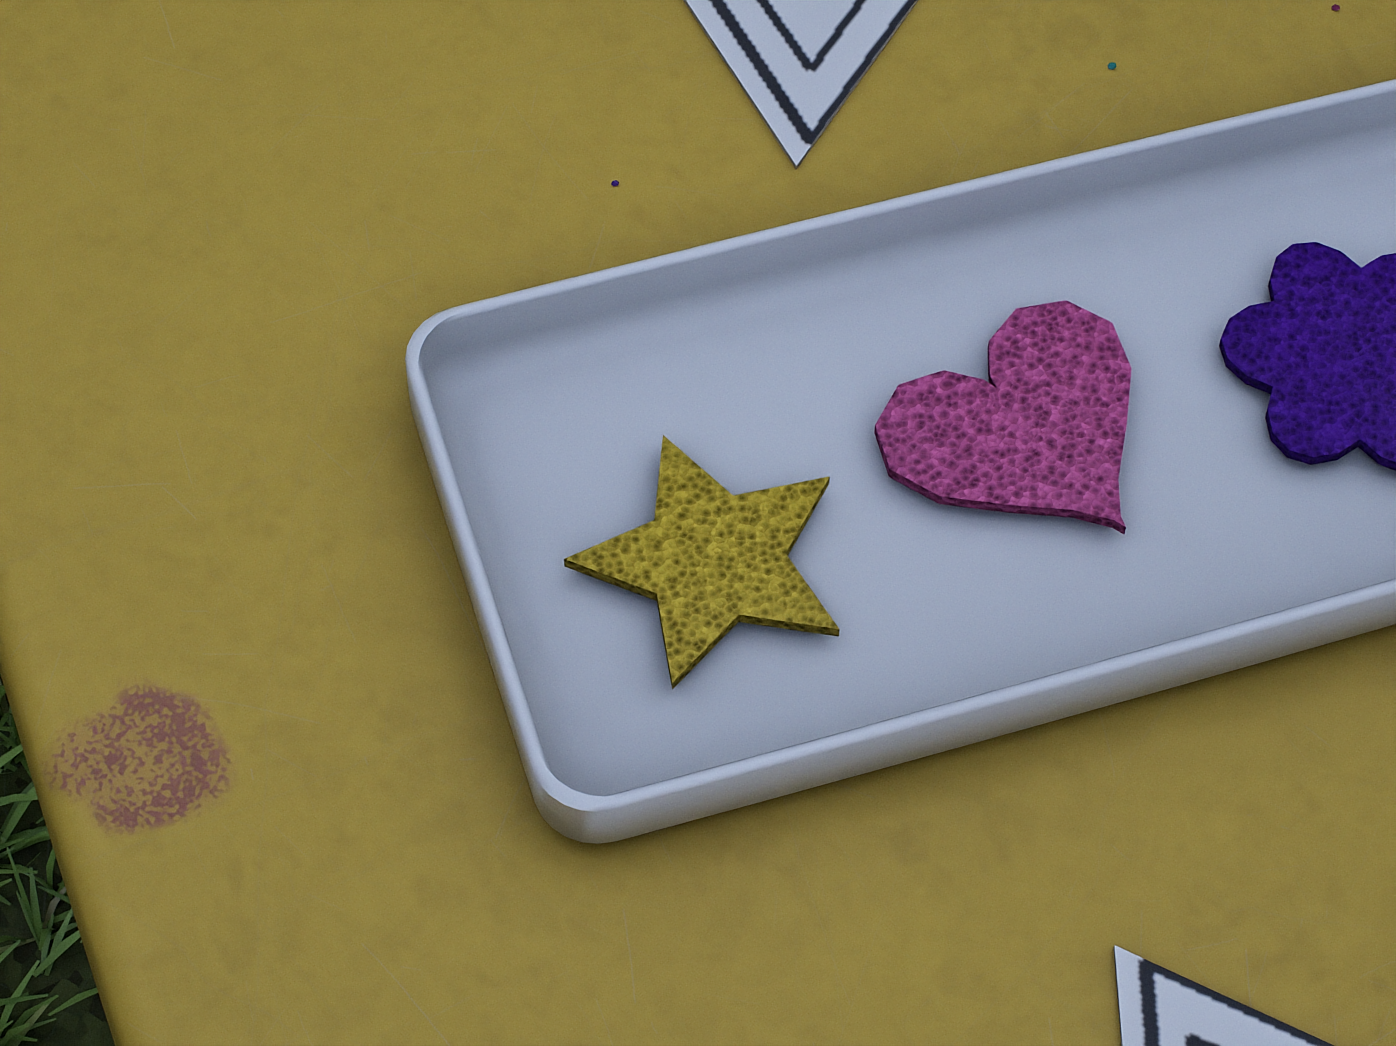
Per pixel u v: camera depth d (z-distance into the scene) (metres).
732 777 0.421
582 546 0.450
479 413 0.459
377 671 0.443
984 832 0.433
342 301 0.470
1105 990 0.423
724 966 0.424
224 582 0.449
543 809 0.426
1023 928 0.427
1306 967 0.424
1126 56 0.492
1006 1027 0.420
